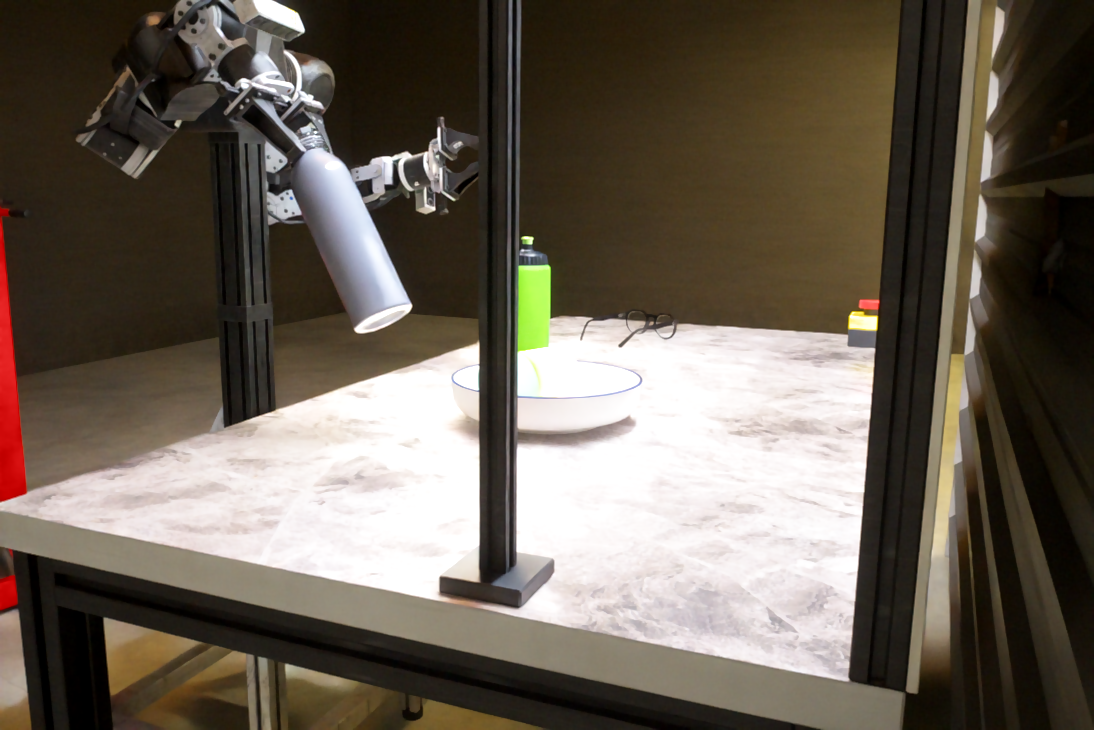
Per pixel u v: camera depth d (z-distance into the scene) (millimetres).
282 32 1008
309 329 6545
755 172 6158
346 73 7226
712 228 6335
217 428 1516
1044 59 1077
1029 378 1063
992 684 1064
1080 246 774
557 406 948
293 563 647
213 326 6114
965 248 5721
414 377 1295
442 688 615
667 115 6331
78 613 787
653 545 689
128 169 1124
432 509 761
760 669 516
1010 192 1494
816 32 5862
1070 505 710
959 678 1658
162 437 3674
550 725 587
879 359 464
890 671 488
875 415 470
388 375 1307
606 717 572
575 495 800
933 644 2047
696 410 1118
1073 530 687
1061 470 768
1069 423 749
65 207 4993
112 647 1990
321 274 7150
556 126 6666
